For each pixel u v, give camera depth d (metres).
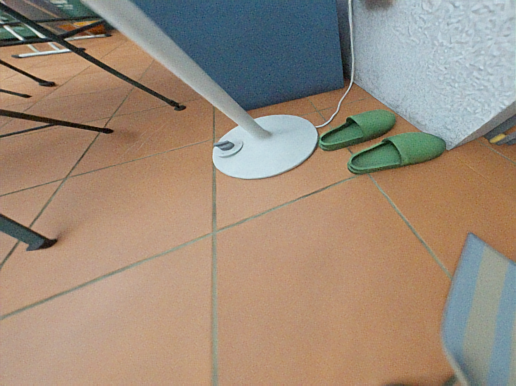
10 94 0.675
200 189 0.342
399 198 0.316
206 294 0.227
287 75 0.488
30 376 0.183
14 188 0.357
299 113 0.522
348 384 0.174
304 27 0.399
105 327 0.208
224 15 0.324
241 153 0.375
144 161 0.400
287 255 0.256
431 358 0.184
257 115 0.521
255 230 0.283
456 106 0.314
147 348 0.195
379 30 0.386
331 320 0.207
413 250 0.256
